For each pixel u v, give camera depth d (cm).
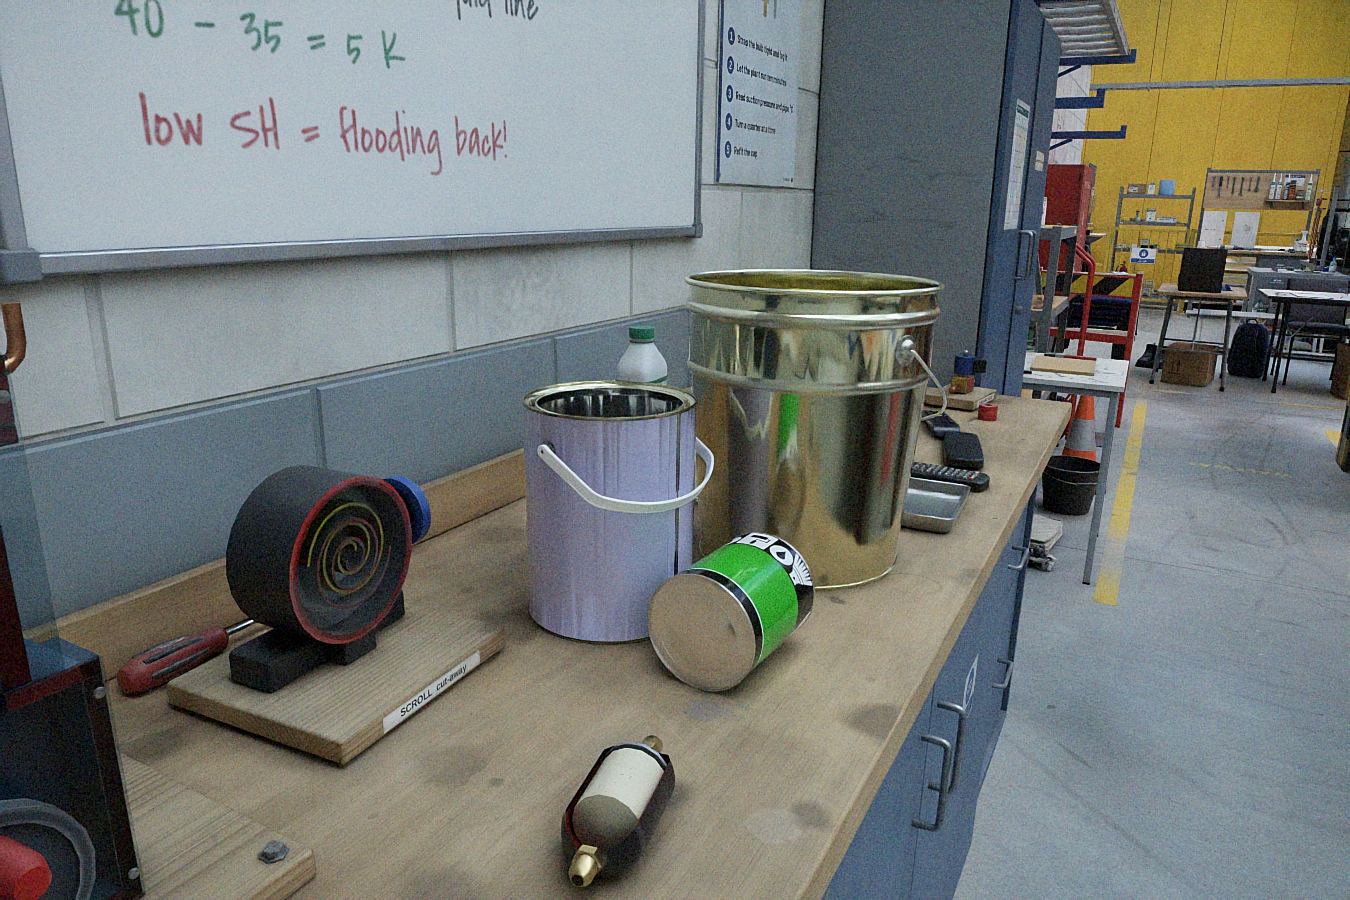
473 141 113.8
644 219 153.1
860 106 215.3
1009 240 225.4
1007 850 192.2
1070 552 359.3
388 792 66.9
